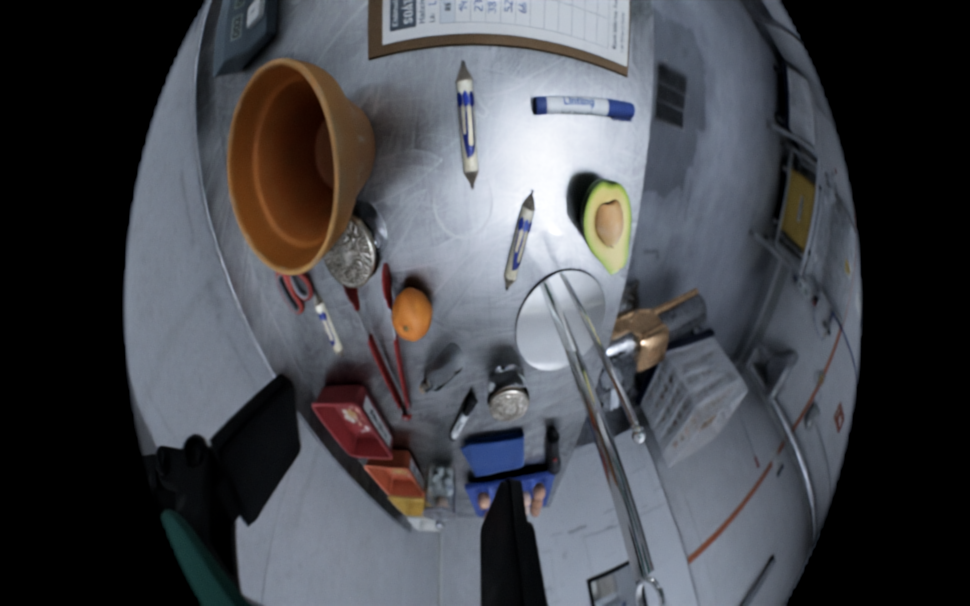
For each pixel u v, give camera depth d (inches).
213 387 7.08
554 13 6.36
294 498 13.14
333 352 13.95
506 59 7.45
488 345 14.63
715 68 26.91
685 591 29.49
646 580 4.44
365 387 15.71
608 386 43.76
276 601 6.13
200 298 6.42
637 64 7.27
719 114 32.87
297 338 13.10
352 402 13.83
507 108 8.46
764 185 40.23
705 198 44.89
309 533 13.56
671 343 60.71
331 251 8.51
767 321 61.98
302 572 10.66
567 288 11.76
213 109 4.01
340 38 5.87
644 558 4.89
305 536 12.90
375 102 7.66
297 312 11.56
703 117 34.30
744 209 45.75
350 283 9.45
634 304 55.37
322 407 14.98
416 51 6.92
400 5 5.71
